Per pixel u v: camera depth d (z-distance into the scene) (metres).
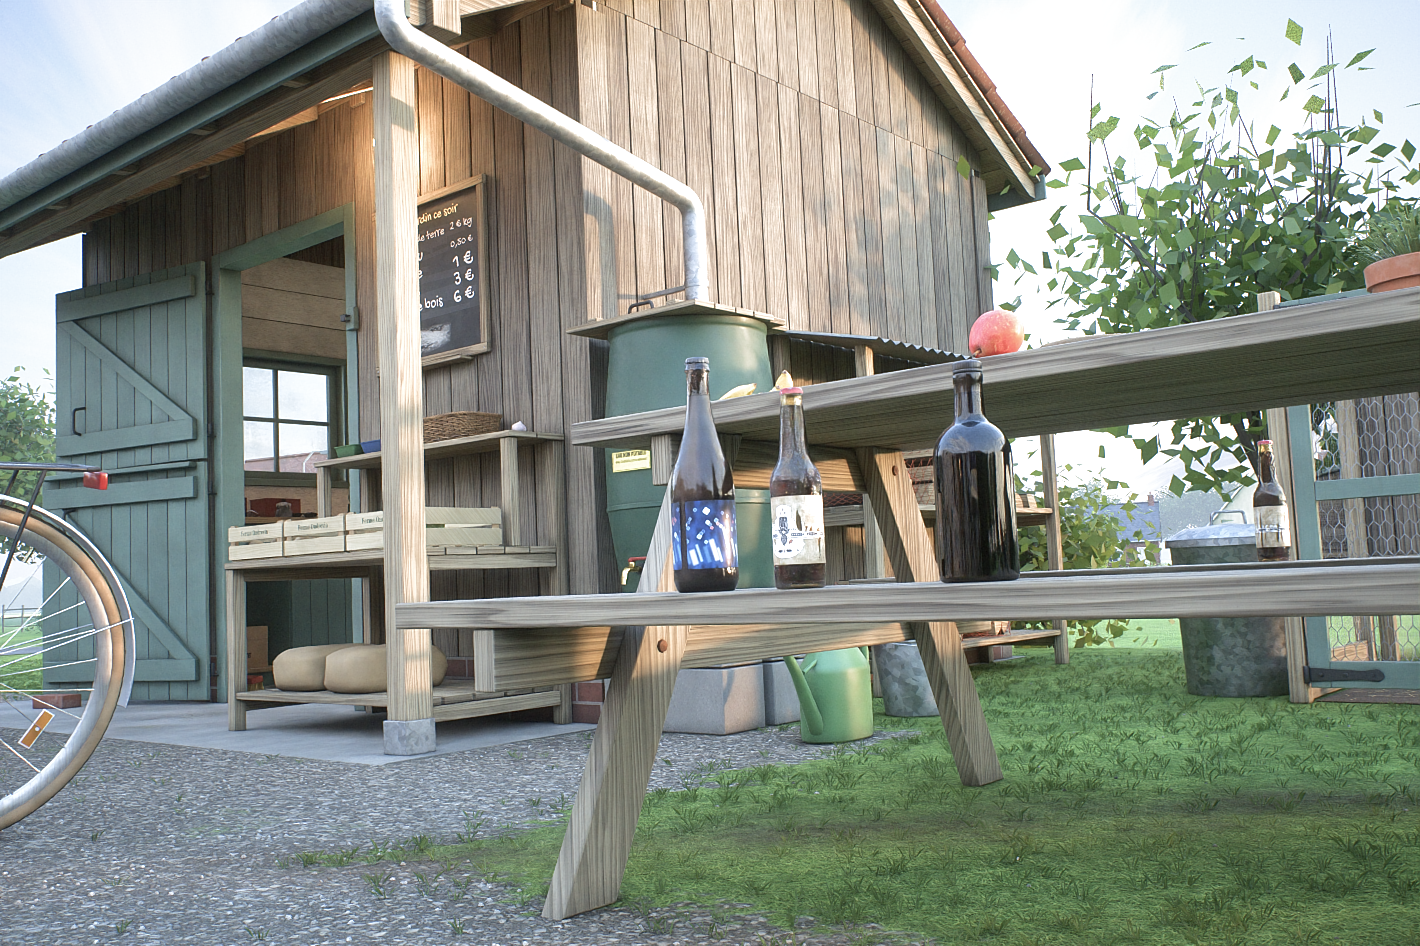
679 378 3.885
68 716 5.394
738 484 2.228
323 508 4.827
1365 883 1.774
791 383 2.397
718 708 3.773
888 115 5.912
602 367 4.290
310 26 3.661
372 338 5.077
